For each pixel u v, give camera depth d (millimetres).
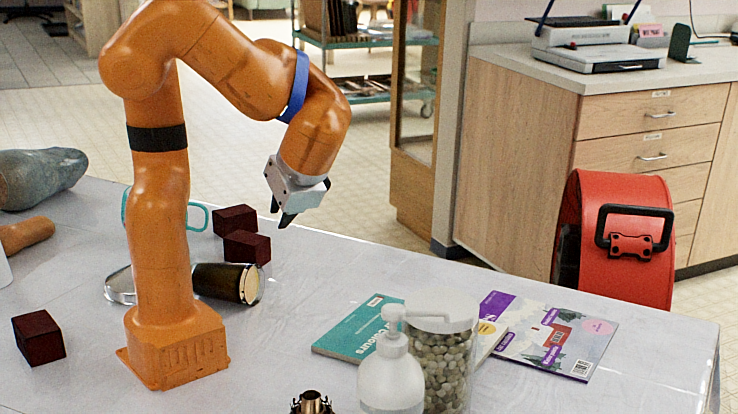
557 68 2565
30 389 1094
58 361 1160
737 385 2558
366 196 3889
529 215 2749
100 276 1407
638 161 2674
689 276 3259
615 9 3036
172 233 1057
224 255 1484
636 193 1997
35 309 1290
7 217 1612
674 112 2623
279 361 1196
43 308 1294
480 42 2868
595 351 1268
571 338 1300
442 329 959
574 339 1298
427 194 3299
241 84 973
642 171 2708
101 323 1263
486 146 2886
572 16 2837
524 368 1222
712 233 3090
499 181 2861
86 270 1424
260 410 1084
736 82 2761
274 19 8527
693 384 1211
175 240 1065
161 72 964
